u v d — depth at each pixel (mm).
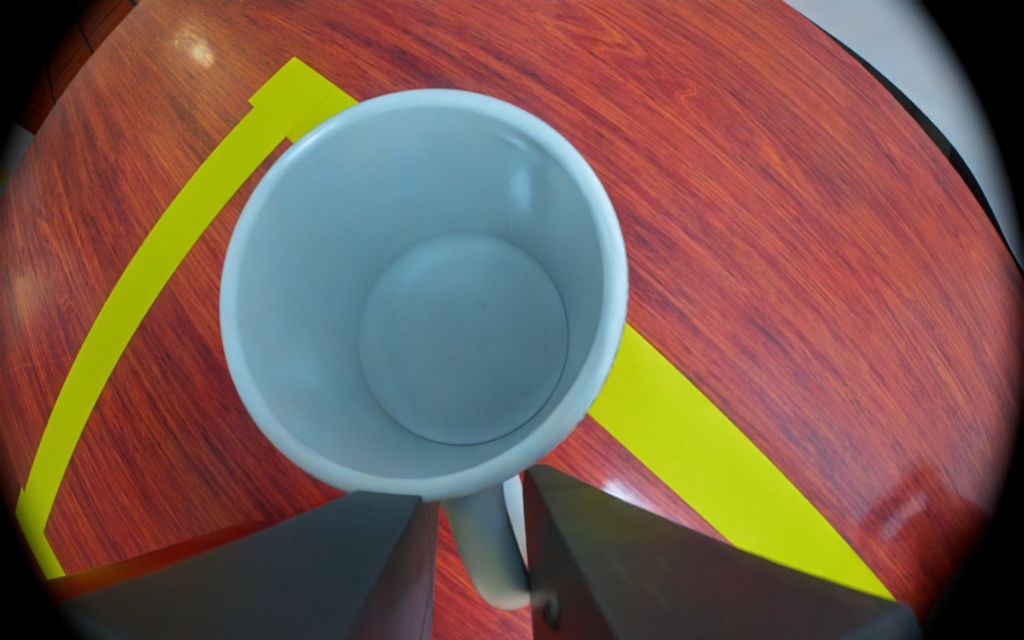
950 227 172
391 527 58
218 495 173
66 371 188
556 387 151
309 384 111
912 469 155
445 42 203
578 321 127
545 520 72
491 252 173
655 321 175
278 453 175
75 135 221
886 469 157
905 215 175
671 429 168
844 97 188
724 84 191
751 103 189
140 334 188
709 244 179
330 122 90
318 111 200
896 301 169
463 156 112
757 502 160
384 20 208
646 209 182
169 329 187
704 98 190
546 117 192
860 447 160
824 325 170
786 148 184
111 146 212
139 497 174
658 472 165
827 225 177
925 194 177
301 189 99
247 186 196
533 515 88
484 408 166
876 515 153
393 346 171
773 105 188
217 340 184
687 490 163
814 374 167
